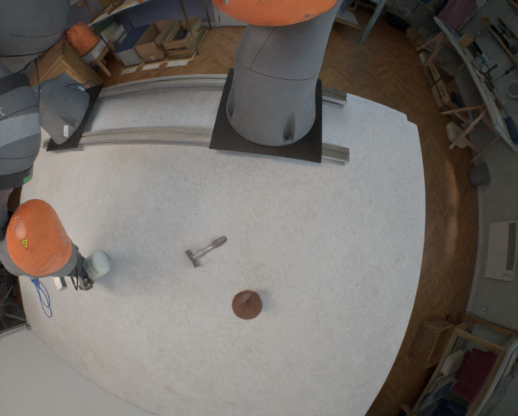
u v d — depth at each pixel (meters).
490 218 1.026
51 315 0.411
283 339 0.439
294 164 0.484
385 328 0.441
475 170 1.130
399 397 1.019
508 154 0.698
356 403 0.406
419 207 0.479
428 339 0.946
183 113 0.497
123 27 1.138
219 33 1.372
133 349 0.424
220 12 1.194
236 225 0.467
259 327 0.442
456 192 1.246
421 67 1.414
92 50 0.913
